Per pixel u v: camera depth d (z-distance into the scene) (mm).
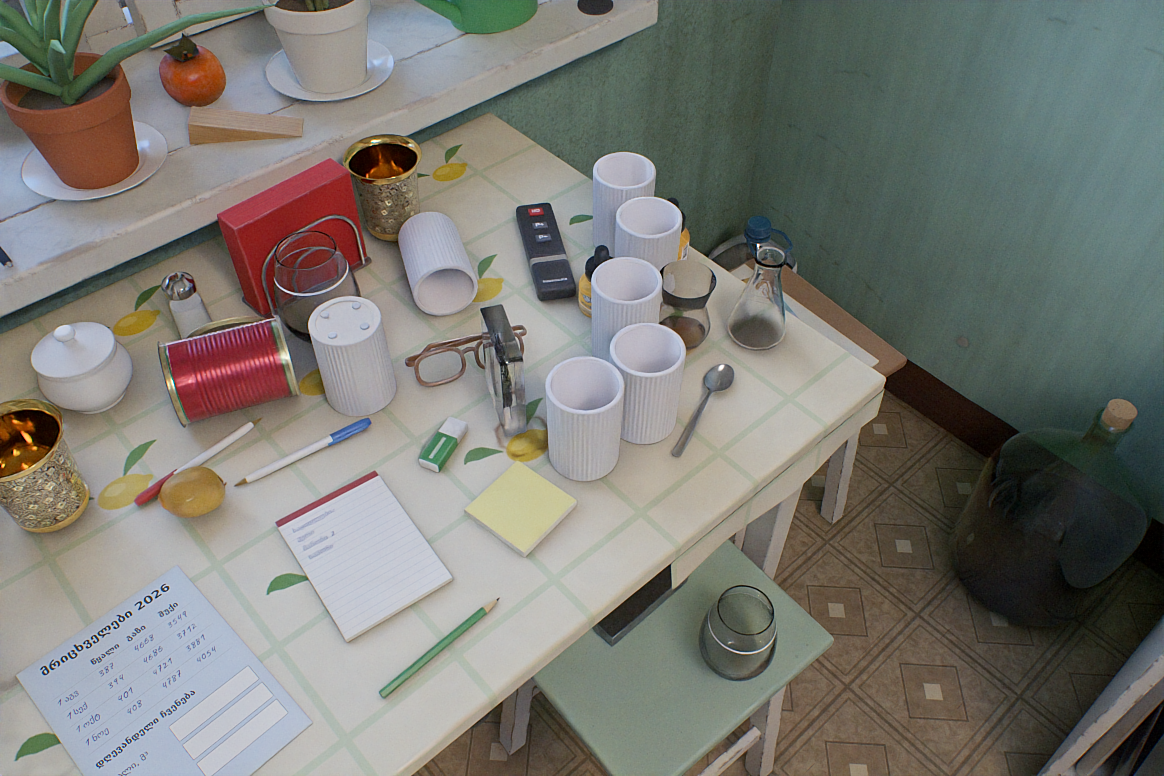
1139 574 1742
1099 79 1386
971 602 1699
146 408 997
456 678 802
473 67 1231
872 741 1531
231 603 846
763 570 1292
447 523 905
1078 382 1668
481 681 800
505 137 1337
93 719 774
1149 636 1539
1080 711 1568
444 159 1300
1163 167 1380
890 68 1638
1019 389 1772
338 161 1141
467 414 996
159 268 1144
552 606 848
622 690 1121
